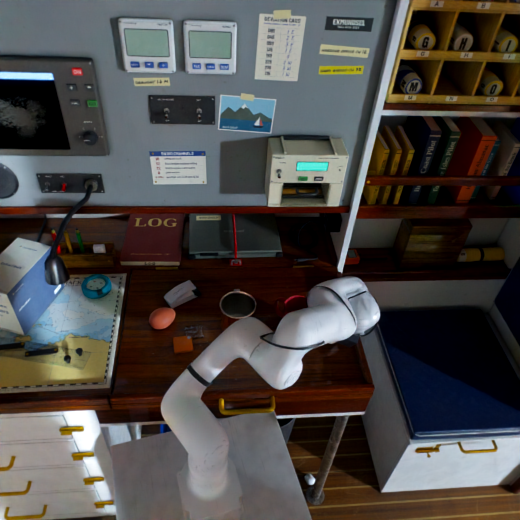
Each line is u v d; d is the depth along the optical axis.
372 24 1.102
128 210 1.397
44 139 1.208
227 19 1.070
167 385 1.254
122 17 1.044
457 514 1.831
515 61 1.224
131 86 1.156
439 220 1.753
